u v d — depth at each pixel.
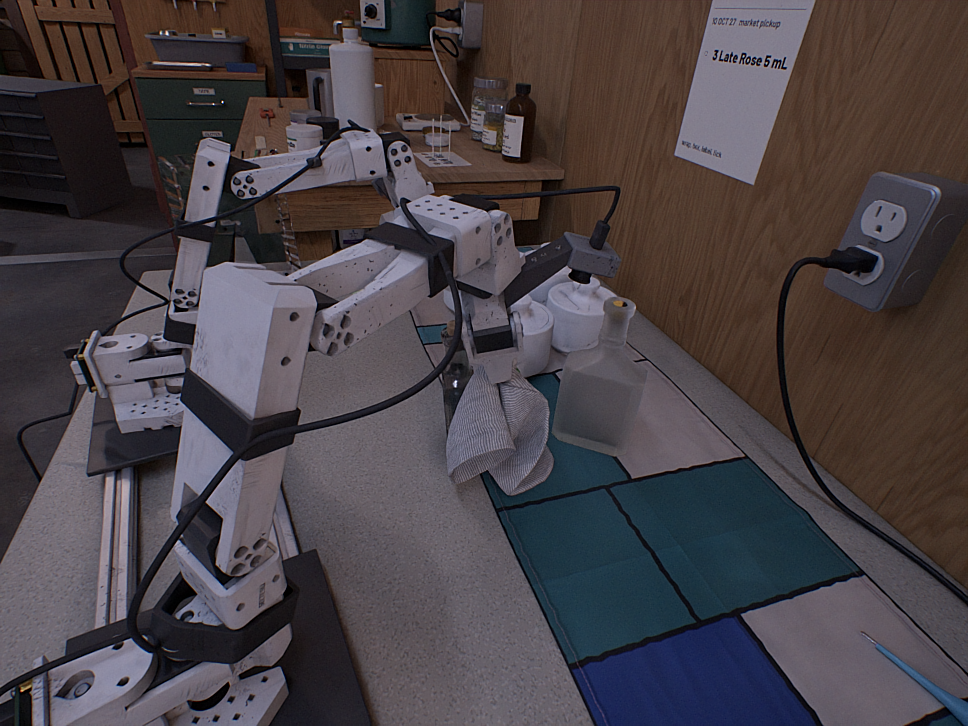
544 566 0.429
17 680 0.240
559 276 0.750
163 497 0.467
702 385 0.663
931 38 0.416
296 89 2.364
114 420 0.510
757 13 0.562
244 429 0.219
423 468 0.515
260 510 0.247
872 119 0.465
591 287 0.665
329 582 0.407
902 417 0.470
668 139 0.720
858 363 0.503
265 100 1.516
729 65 0.606
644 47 0.745
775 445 0.573
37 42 3.987
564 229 1.038
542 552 0.440
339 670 0.329
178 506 0.264
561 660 0.367
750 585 0.425
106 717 0.246
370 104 1.116
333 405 0.589
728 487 0.515
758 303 0.607
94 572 0.403
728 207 0.633
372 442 0.542
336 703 0.313
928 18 0.416
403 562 0.426
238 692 0.302
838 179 0.500
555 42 0.984
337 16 2.408
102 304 2.255
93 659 0.258
